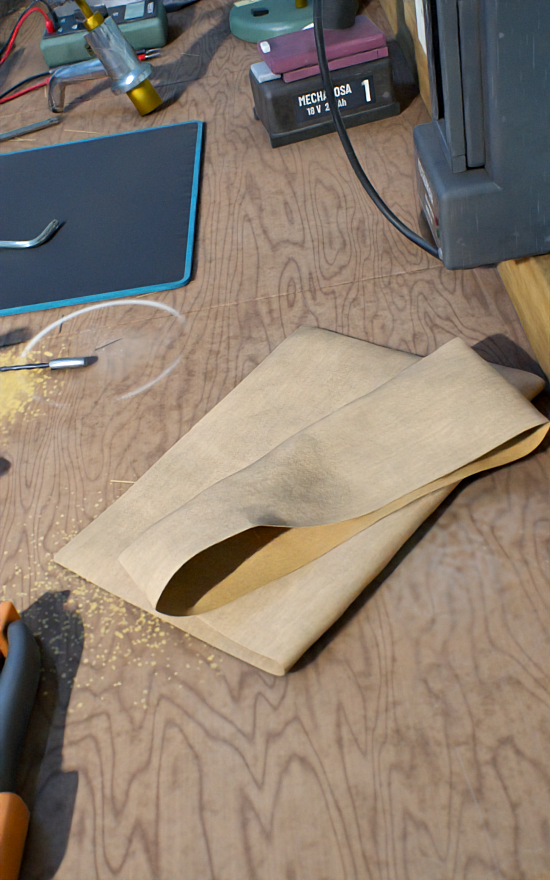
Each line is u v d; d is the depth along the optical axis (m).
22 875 0.438
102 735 0.485
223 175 0.910
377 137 0.917
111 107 1.072
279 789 0.448
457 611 0.505
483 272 0.727
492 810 0.425
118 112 1.059
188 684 0.499
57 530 0.597
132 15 1.174
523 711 0.458
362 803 0.437
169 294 0.773
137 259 0.813
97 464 0.636
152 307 0.763
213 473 0.609
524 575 0.516
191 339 0.723
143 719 0.488
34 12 1.368
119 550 0.570
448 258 0.590
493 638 0.490
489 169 0.565
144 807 0.453
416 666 0.485
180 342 0.722
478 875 0.406
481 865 0.409
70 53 1.176
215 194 0.885
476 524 0.547
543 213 0.575
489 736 0.451
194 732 0.478
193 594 0.533
